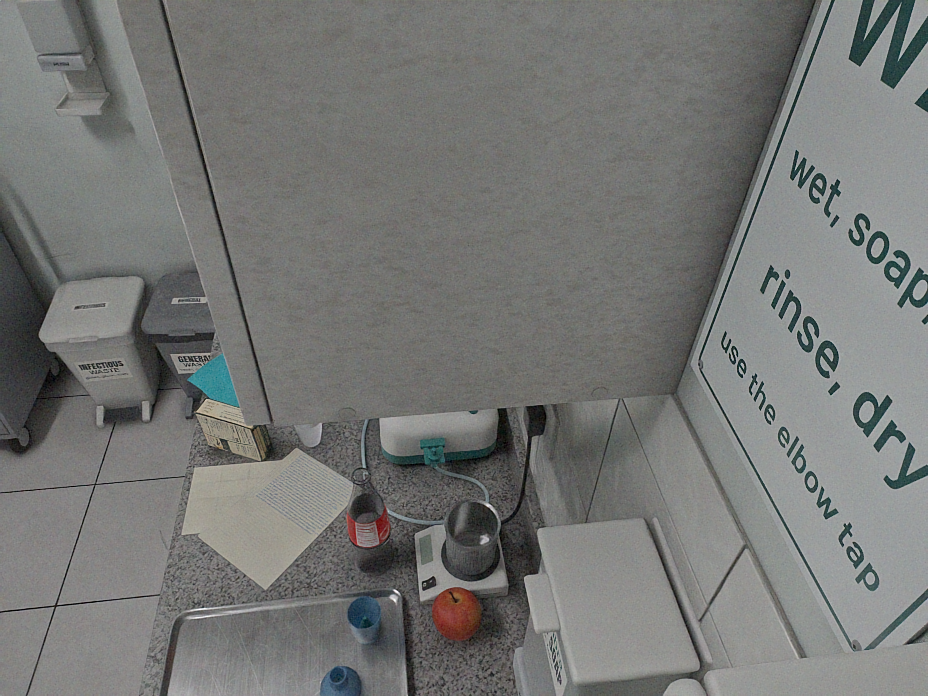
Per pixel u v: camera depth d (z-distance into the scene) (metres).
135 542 1.991
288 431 1.163
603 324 0.434
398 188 0.347
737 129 0.349
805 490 0.337
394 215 0.358
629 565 0.505
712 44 0.316
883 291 0.274
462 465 1.119
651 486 0.542
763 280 0.361
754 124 0.348
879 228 0.274
